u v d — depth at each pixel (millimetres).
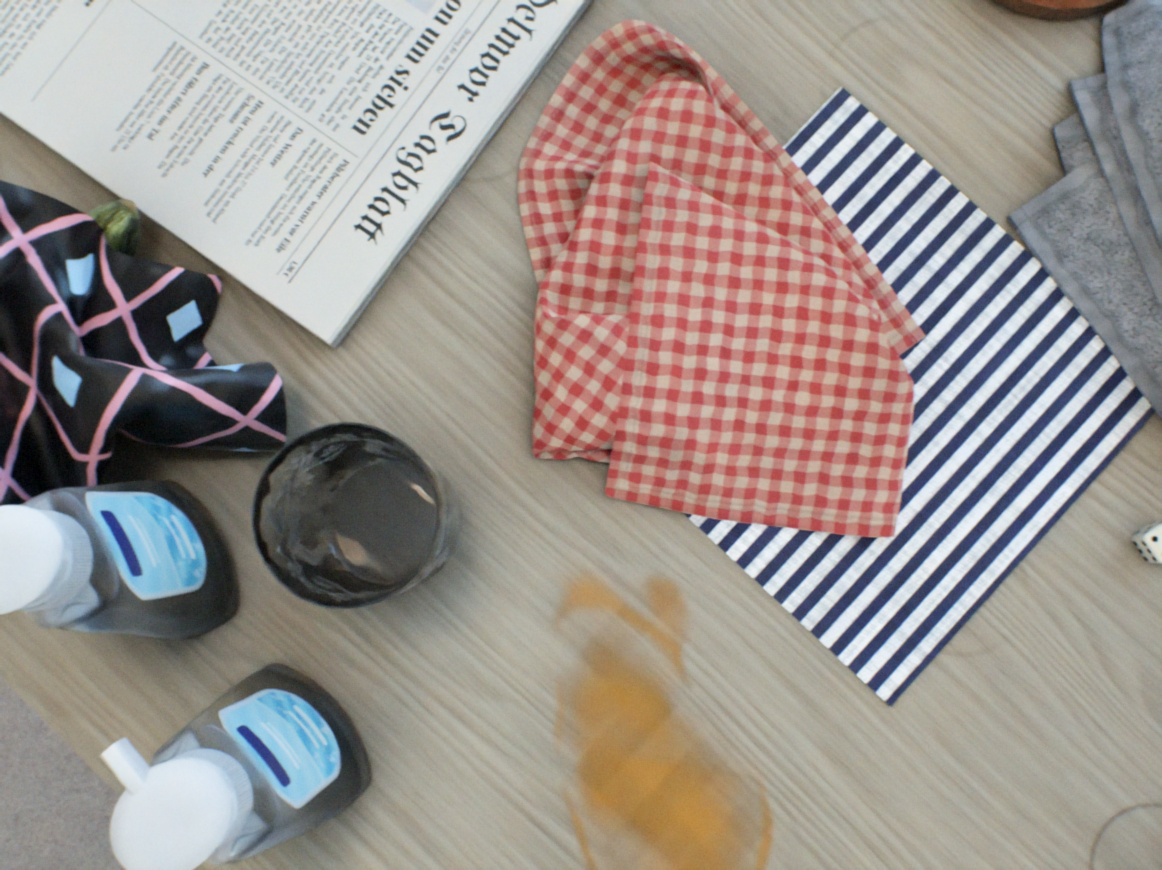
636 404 520
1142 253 535
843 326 510
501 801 530
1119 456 545
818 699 535
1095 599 539
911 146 560
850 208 556
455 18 555
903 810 530
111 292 496
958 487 543
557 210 556
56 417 490
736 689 535
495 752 532
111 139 549
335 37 554
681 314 522
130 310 504
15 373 503
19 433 498
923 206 556
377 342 551
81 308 508
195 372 485
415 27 554
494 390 549
